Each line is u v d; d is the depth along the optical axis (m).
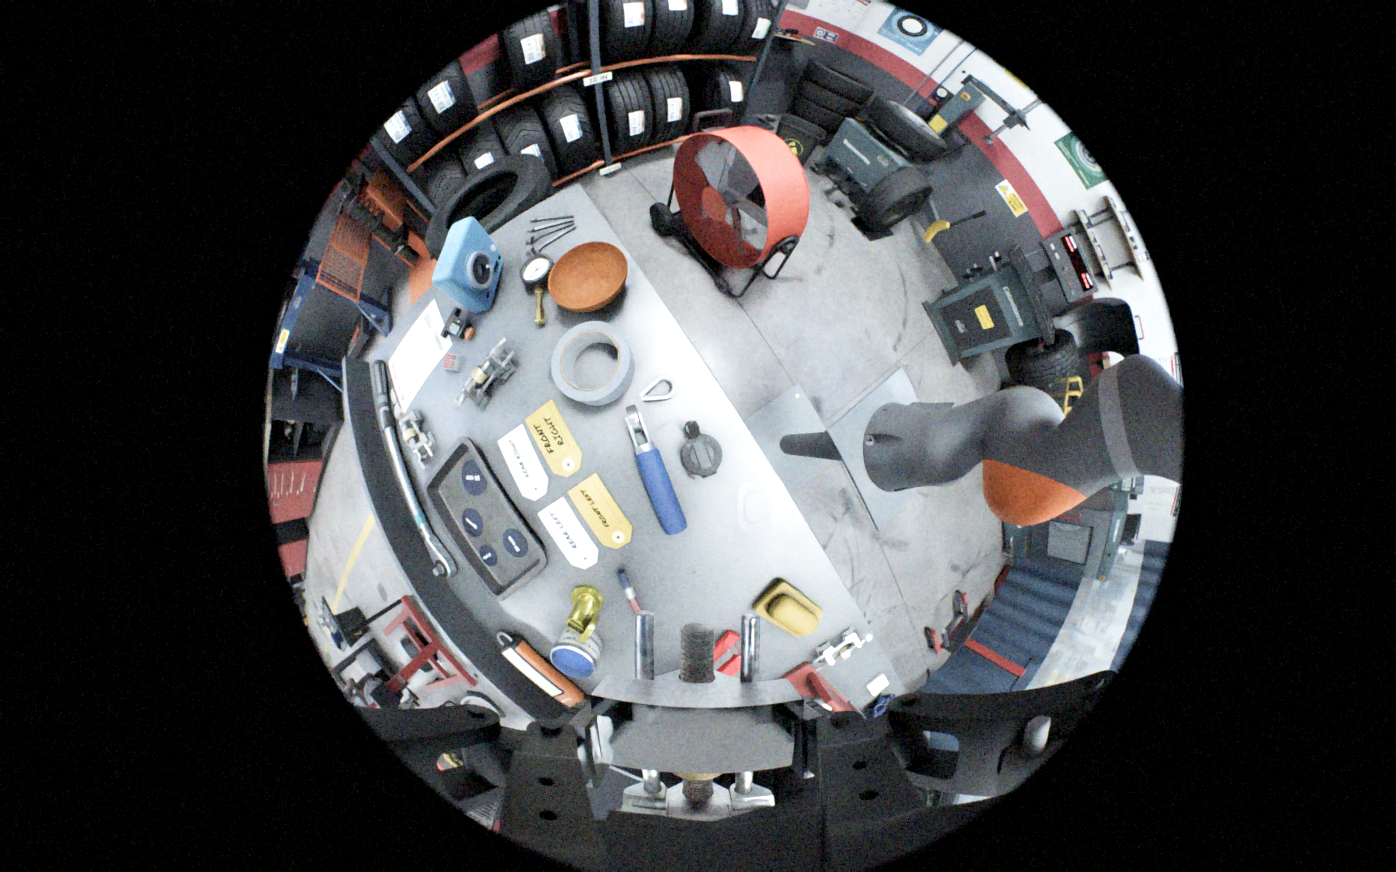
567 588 0.332
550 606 0.324
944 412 0.433
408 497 0.251
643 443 0.363
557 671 0.306
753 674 0.060
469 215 0.650
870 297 1.486
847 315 1.439
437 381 0.294
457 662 0.788
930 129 0.710
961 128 0.609
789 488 1.319
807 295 1.392
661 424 0.368
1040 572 1.341
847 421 0.594
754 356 1.319
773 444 1.309
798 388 1.343
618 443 0.357
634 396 0.362
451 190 0.507
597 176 1.168
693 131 0.603
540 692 0.290
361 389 0.211
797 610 0.355
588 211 0.349
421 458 0.256
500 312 0.321
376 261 0.539
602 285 0.348
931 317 1.585
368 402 0.229
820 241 1.434
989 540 1.756
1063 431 0.156
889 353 1.493
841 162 1.251
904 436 0.500
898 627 1.494
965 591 1.683
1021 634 1.036
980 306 1.169
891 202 1.095
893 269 1.554
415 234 0.660
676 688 0.050
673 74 0.587
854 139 1.012
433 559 0.255
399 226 0.498
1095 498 0.713
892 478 0.546
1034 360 0.925
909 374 1.523
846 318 1.437
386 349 0.255
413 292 0.875
